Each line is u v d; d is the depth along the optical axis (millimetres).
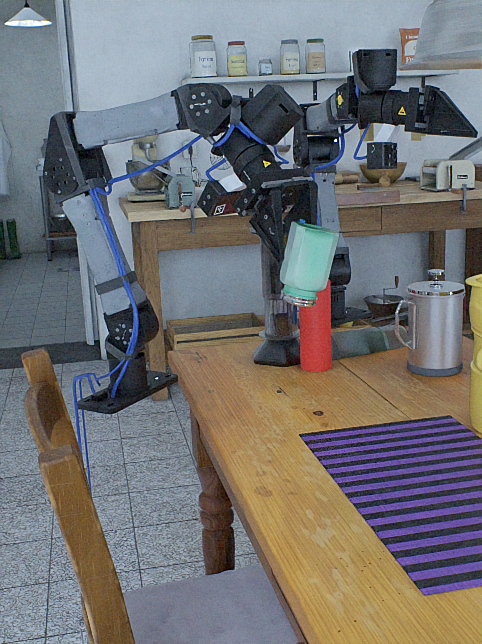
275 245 1124
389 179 3981
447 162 3590
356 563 803
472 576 767
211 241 3524
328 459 1044
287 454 1070
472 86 4358
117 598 839
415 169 4405
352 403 1249
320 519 894
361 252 4458
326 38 4151
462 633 688
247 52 4094
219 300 4366
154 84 4043
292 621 931
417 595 745
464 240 4559
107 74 3990
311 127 1671
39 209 8094
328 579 777
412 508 905
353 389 1312
